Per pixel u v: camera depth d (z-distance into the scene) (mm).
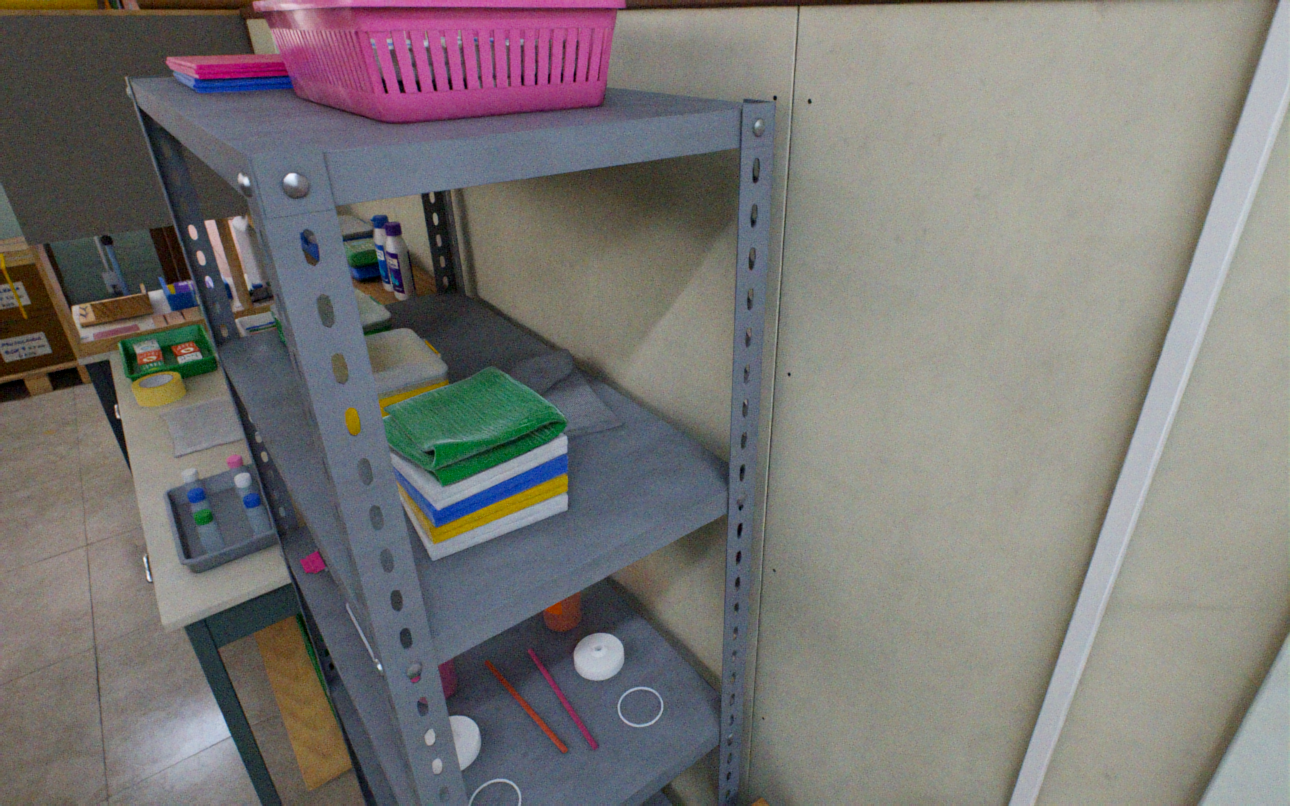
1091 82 423
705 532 912
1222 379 414
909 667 689
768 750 946
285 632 1979
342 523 490
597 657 989
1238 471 421
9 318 3457
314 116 541
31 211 2021
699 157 715
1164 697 496
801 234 637
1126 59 405
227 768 1791
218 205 2296
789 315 679
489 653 1020
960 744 665
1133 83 406
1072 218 453
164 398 1936
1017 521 548
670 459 792
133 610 2276
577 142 490
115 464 3030
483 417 681
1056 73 436
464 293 1279
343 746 1666
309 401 445
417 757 595
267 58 829
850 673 763
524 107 547
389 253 1288
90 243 4136
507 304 1201
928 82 502
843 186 586
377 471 480
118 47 2014
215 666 1337
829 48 558
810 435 704
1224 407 417
